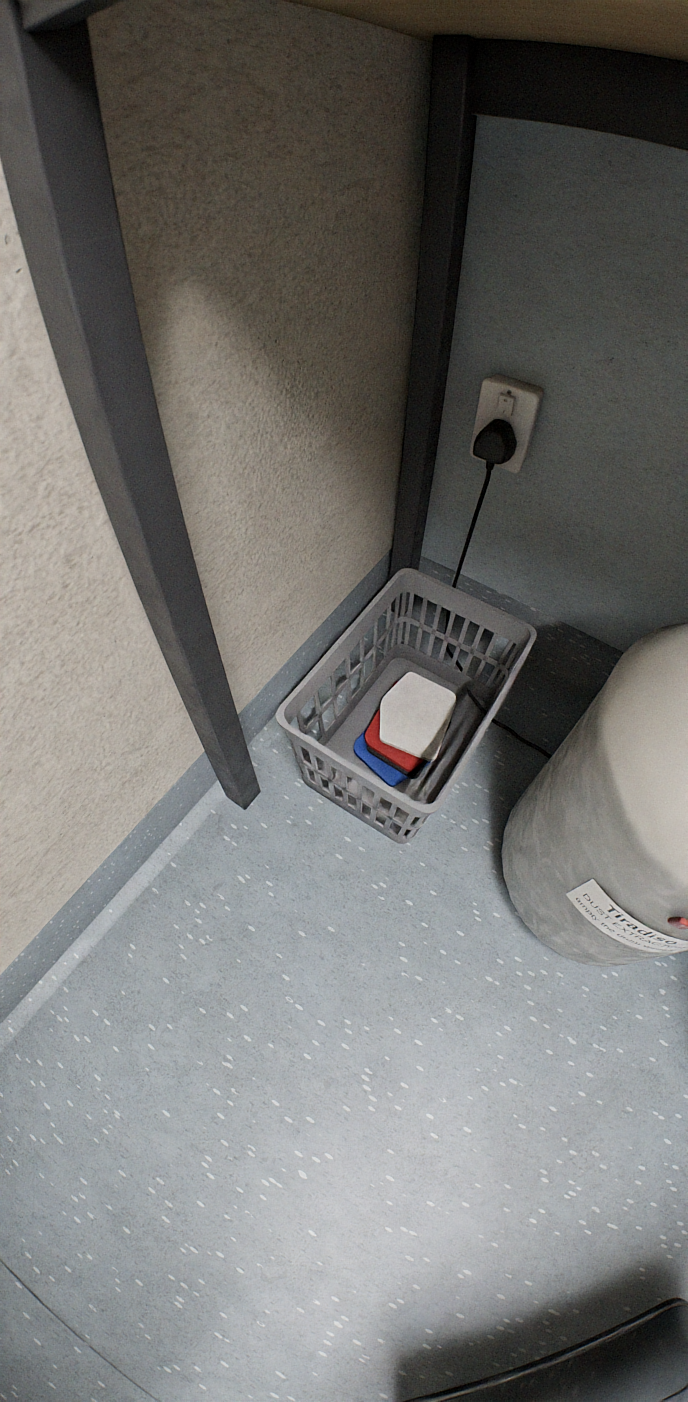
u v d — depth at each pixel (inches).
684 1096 18.33
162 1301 13.08
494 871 27.22
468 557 35.07
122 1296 13.02
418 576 31.00
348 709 33.14
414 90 15.76
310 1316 12.97
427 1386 10.32
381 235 19.49
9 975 20.38
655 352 19.62
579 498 27.10
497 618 29.29
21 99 5.67
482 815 29.39
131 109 9.00
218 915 25.91
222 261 14.00
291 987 23.55
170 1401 9.54
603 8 7.61
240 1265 14.58
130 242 11.27
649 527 25.47
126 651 19.10
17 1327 11.01
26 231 7.92
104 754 20.57
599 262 18.45
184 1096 19.87
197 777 28.46
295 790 30.64
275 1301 13.45
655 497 24.19
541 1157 17.49
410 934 25.22
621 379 21.45
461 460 30.26
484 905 26.03
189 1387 10.16
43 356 11.12
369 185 17.16
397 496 34.70
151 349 13.73
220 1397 9.93
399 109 15.83
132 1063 20.74
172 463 16.75
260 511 22.38
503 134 16.67
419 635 34.20
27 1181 16.20
